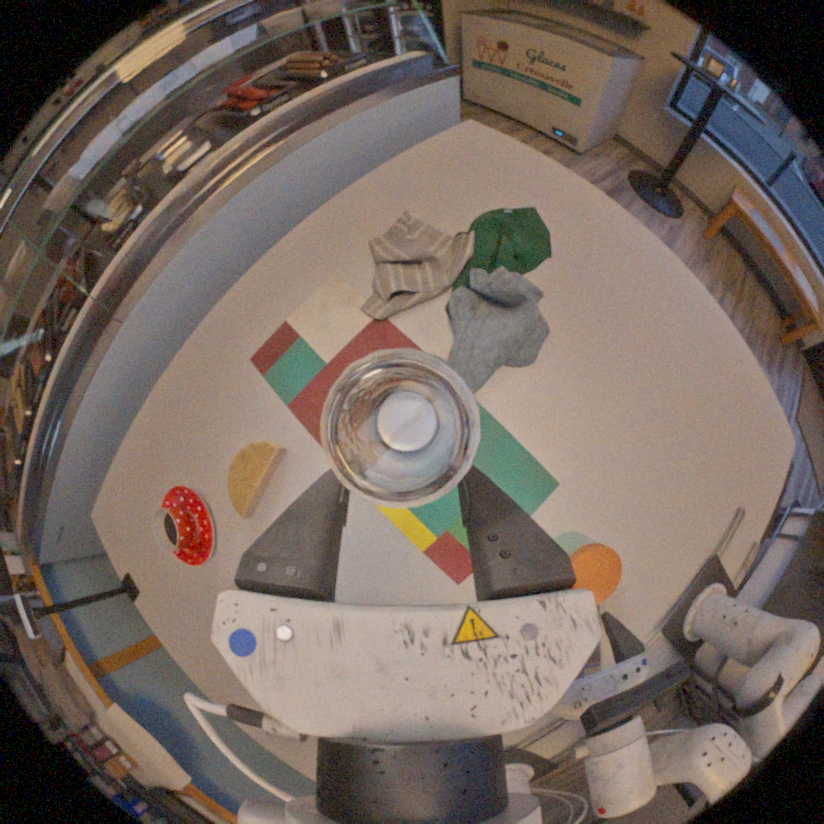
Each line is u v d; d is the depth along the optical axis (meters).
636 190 1.277
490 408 0.470
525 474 0.449
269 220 0.567
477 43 0.888
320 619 0.085
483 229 0.469
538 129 1.352
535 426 0.460
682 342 0.450
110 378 0.485
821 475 0.857
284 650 0.074
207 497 0.494
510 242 0.484
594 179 1.321
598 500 0.435
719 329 0.442
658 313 0.462
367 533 0.462
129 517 0.509
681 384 0.441
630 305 0.469
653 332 0.458
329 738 0.053
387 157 0.632
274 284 0.536
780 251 0.702
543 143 1.389
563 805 0.754
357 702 0.063
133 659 0.592
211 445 0.506
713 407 0.427
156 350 0.567
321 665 0.072
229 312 0.539
